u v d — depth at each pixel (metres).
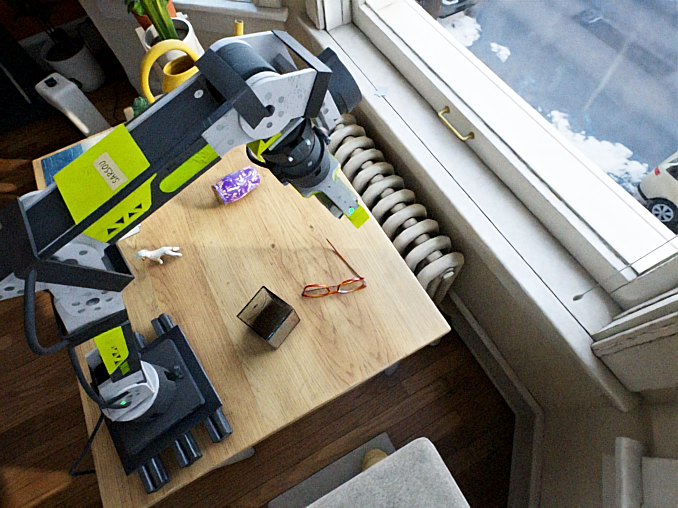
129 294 0.808
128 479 0.656
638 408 0.747
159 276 0.821
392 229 1.088
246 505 1.260
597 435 0.857
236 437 0.670
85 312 0.360
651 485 0.644
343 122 1.259
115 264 0.379
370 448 1.268
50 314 1.619
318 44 1.260
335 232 0.832
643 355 0.652
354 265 0.794
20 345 1.569
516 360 1.144
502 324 1.115
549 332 0.880
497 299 1.070
